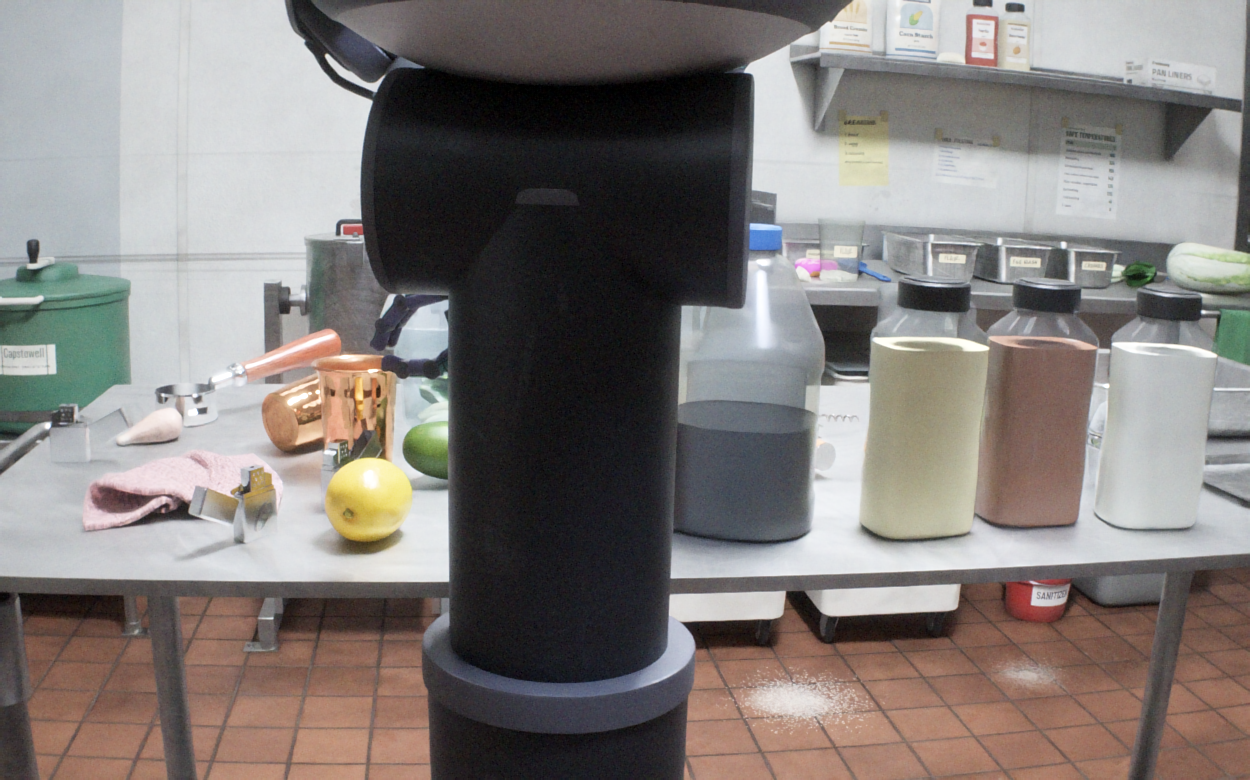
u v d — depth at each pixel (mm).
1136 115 3546
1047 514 988
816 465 1114
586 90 441
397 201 440
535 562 462
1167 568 918
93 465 1078
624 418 457
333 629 3024
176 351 3290
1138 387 963
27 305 2699
